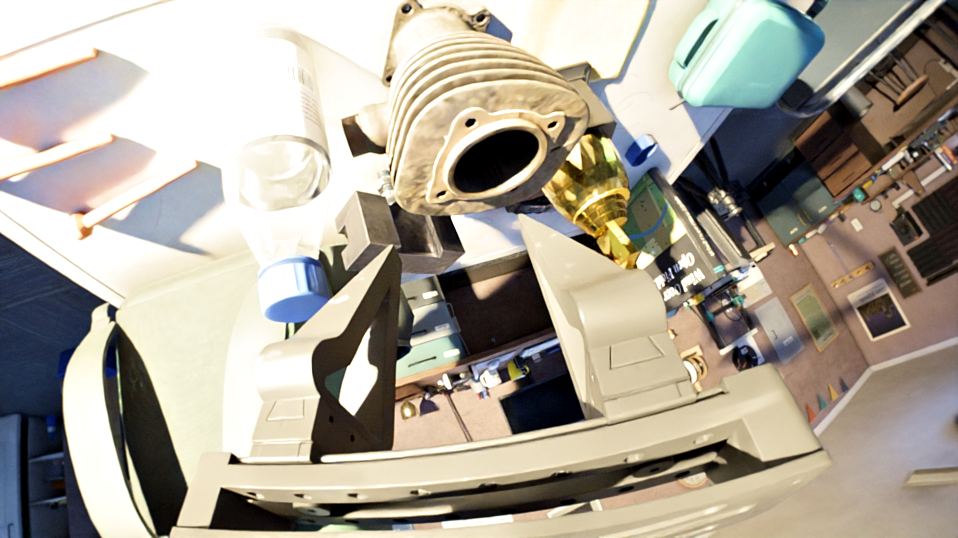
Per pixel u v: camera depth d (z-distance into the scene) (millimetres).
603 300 82
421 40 255
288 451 79
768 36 320
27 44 146
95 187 261
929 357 2165
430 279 1951
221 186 337
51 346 1482
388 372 130
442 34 230
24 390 1714
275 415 87
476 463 70
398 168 231
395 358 137
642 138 547
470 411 2294
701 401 67
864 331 2878
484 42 221
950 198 1930
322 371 93
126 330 333
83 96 196
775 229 3375
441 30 254
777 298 3072
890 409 1962
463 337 2525
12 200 219
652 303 80
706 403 66
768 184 3383
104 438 235
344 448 93
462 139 213
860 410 2287
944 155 1822
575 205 352
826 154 2483
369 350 132
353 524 93
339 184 409
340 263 458
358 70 295
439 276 2646
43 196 236
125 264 359
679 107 514
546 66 228
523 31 315
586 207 350
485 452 71
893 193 2404
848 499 1442
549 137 240
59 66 163
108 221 299
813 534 1375
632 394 72
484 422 2271
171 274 413
